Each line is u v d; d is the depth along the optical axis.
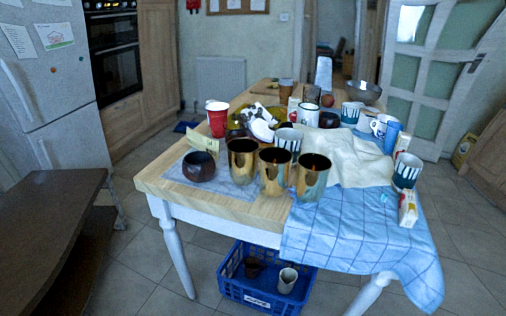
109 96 1.783
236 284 0.898
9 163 1.495
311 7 3.869
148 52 2.134
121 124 2.020
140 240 1.339
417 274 0.412
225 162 0.714
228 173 0.667
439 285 0.393
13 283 0.614
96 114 1.613
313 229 0.485
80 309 0.774
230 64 2.562
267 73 2.518
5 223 0.821
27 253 0.700
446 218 1.373
